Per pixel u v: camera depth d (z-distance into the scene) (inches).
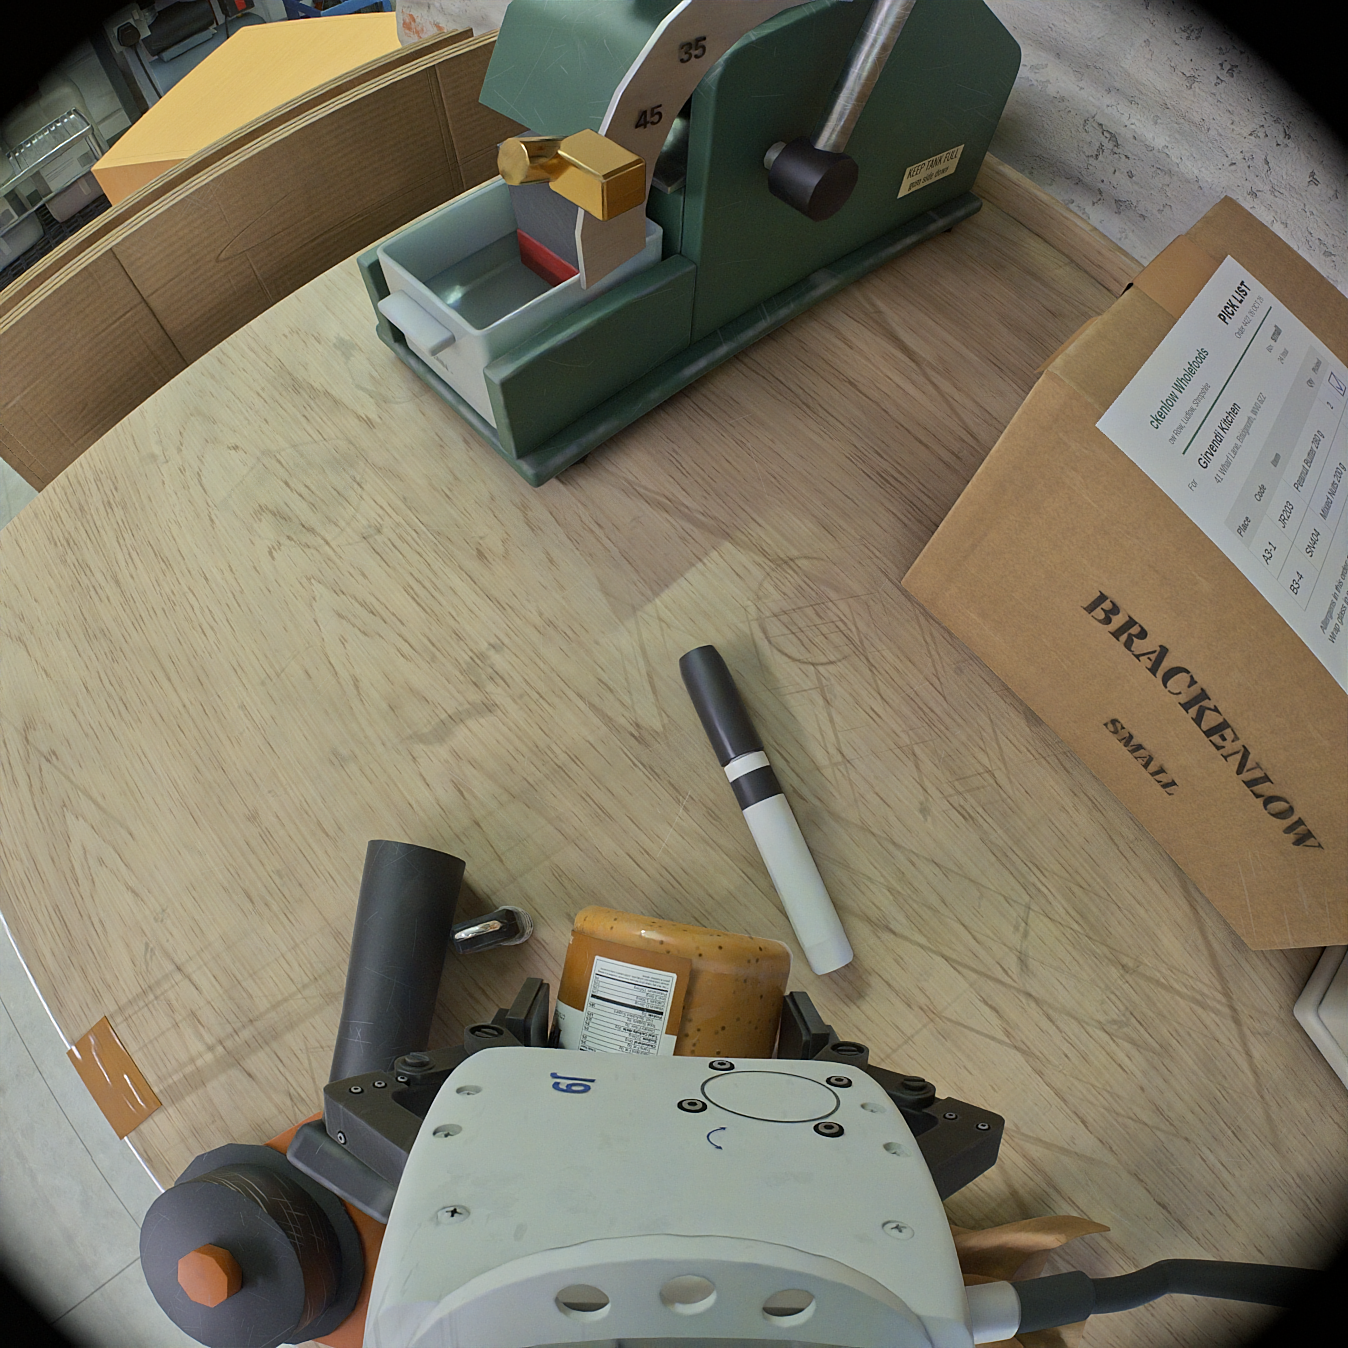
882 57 8.23
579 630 12.78
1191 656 8.98
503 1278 2.85
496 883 11.51
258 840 11.52
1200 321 8.03
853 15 8.41
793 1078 6.11
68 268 15.88
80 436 19.65
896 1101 6.80
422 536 13.23
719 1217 3.80
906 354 14.92
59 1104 39.03
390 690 12.36
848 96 8.81
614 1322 2.79
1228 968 11.26
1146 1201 9.97
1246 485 7.21
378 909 9.92
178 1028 10.48
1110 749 11.50
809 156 9.64
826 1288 2.80
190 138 37.21
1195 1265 3.51
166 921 11.01
